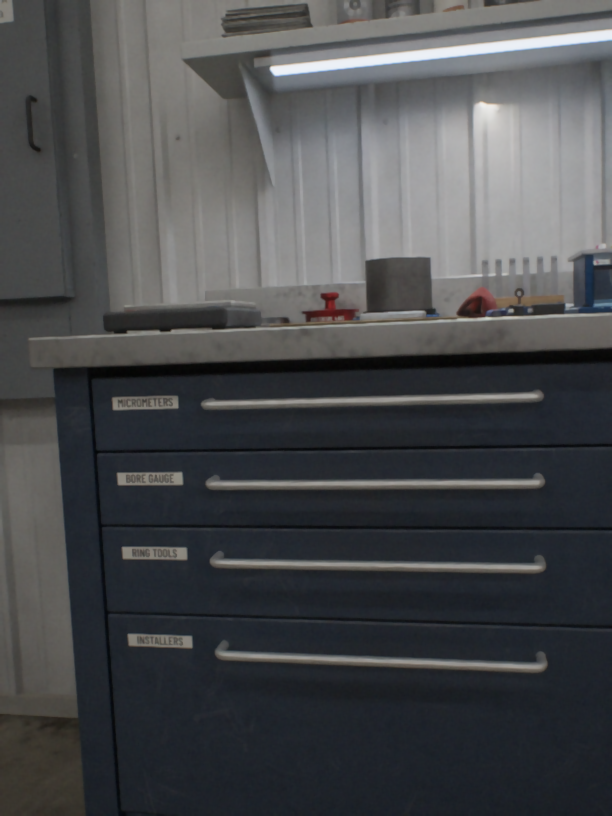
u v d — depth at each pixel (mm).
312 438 990
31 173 1651
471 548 966
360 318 1223
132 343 984
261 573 1021
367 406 972
